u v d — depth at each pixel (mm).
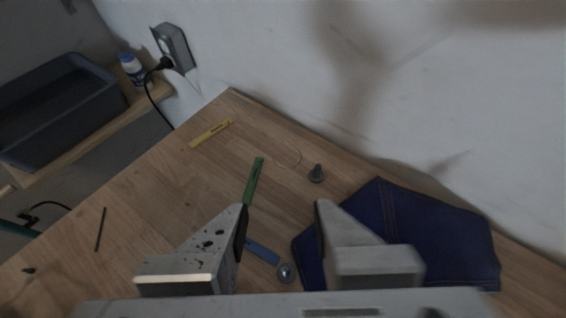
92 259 415
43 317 372
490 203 407
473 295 68
